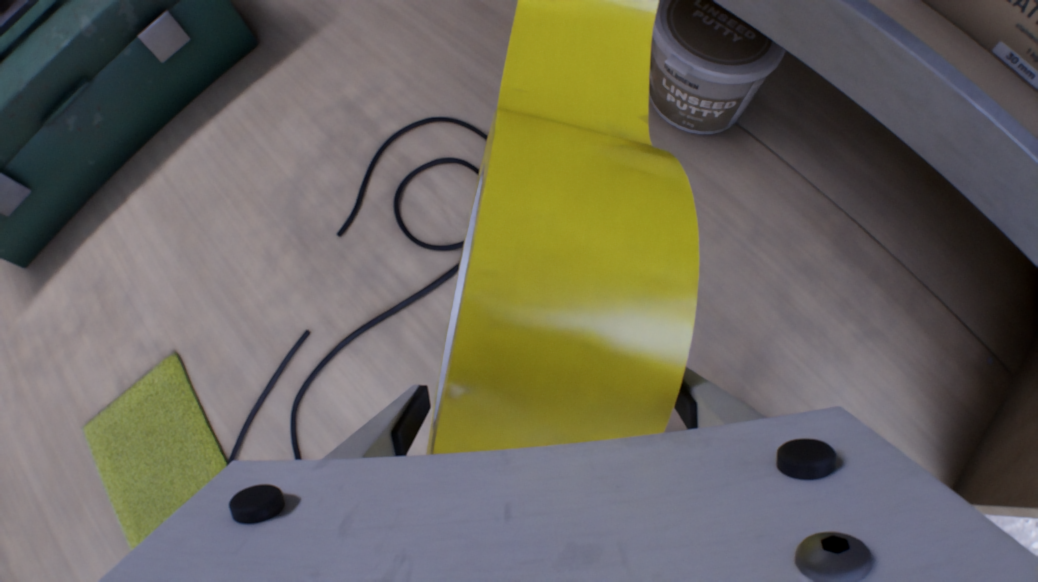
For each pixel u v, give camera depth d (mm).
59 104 463
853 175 509
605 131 161
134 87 529
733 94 456
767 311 475
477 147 548
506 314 111
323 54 607
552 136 132
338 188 547
